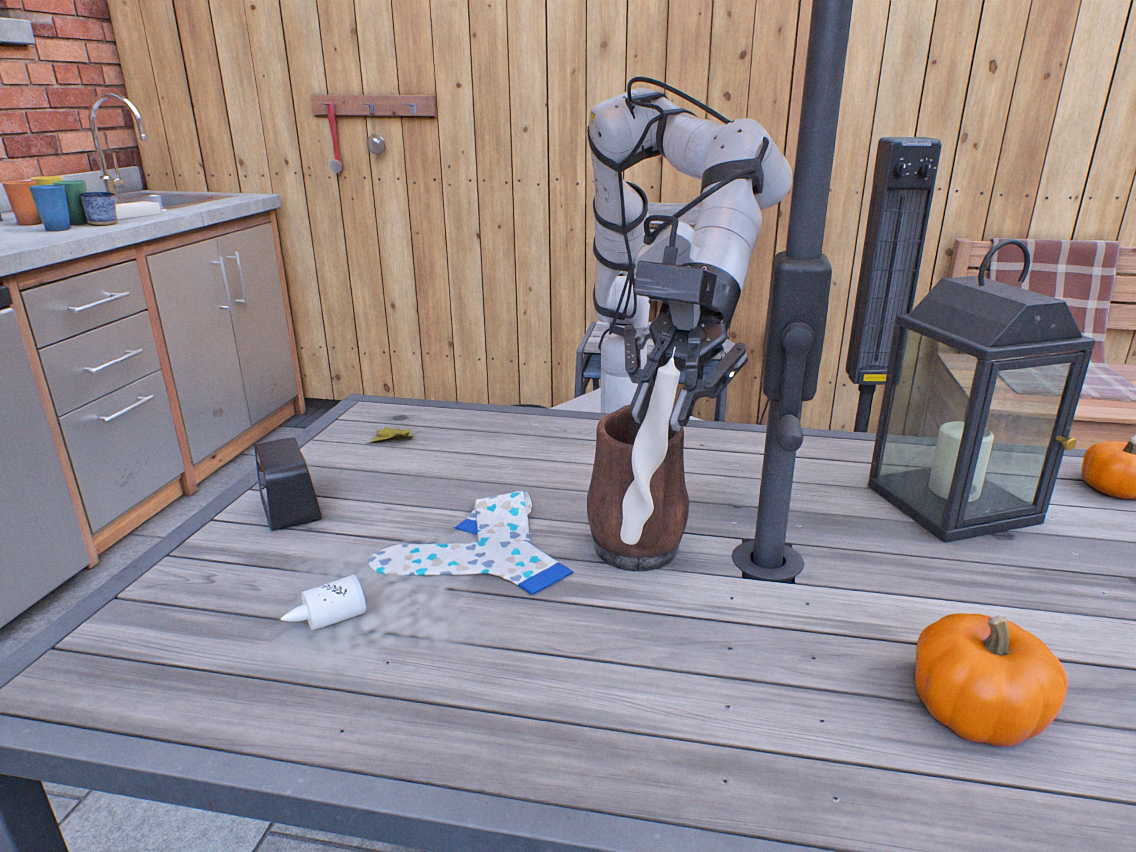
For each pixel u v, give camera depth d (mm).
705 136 918
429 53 2736
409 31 2718
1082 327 2596
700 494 1154
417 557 987
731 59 2569
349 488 1166
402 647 834
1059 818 641
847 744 713
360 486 1172
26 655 818
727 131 852
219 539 1032
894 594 932
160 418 2490
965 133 2530
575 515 1096
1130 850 614
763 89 2587
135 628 861
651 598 918
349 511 1102
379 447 1300
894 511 1110
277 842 1444
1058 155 2507
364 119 2871
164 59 2916
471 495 1148
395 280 3103
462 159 2862
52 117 2687
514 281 3014
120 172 2969
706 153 923
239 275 2779
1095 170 2503
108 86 2921
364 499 1135
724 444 1318
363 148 2915
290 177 3012
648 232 793
